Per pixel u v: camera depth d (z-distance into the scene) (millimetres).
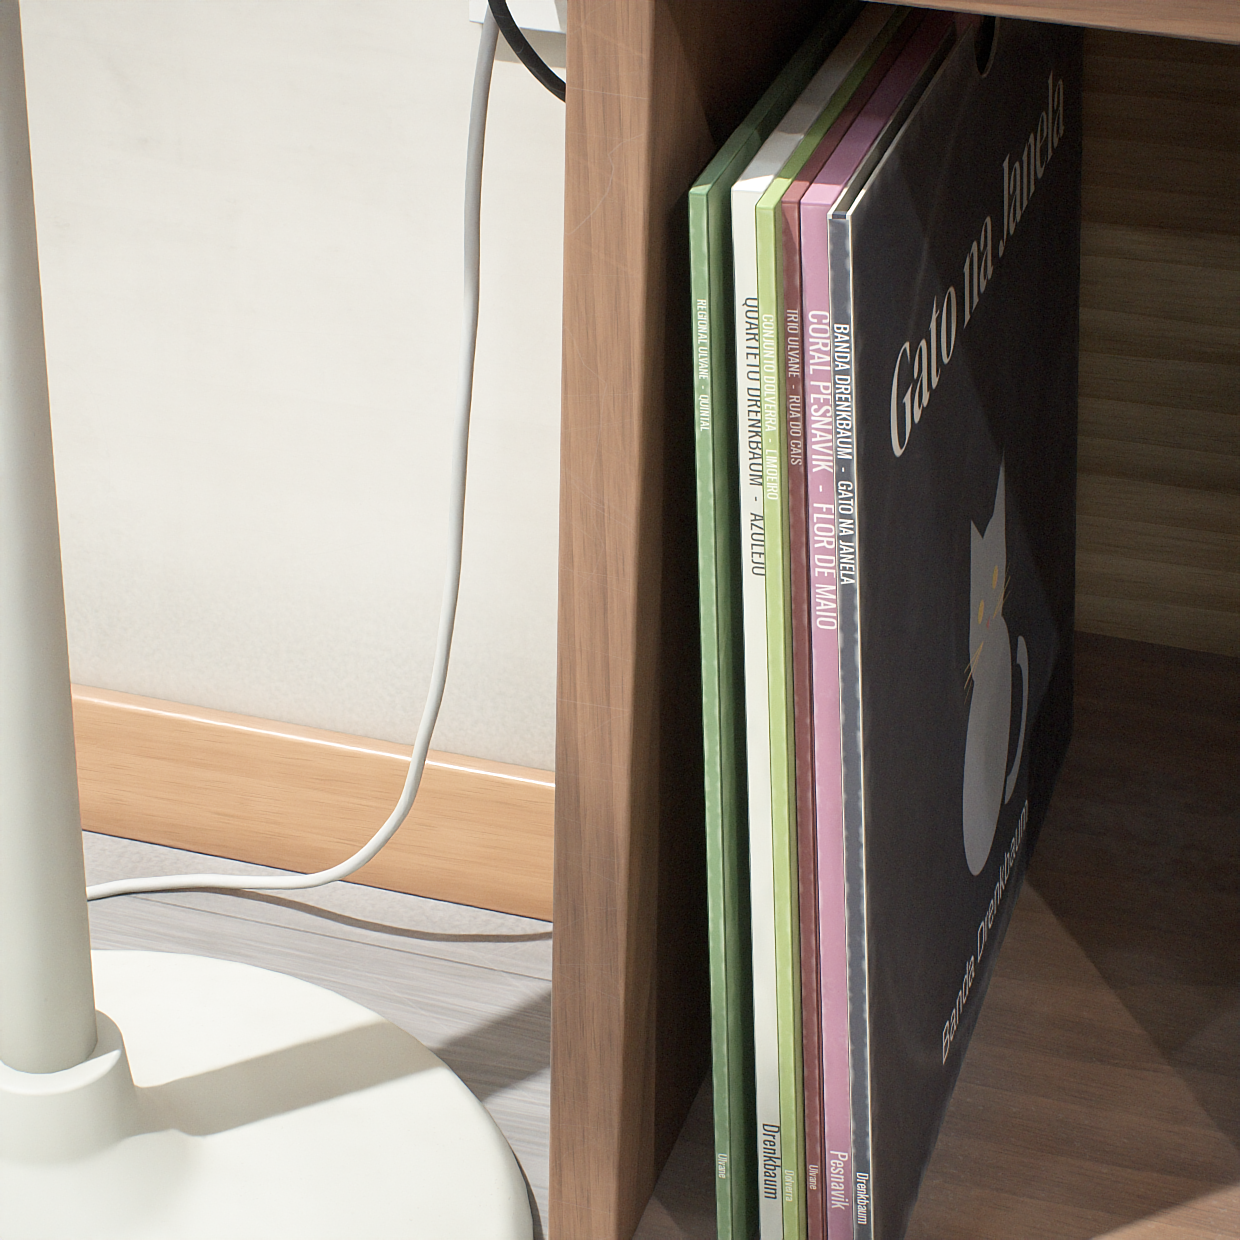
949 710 845
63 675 983
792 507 717
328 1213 1085
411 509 1240
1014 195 869
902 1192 843
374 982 1265
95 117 1196
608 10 662
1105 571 1134
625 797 759
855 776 742
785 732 741
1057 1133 894
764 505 713
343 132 1168
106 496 1280
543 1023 1244
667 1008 843
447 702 1280
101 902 1310
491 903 1308
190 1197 1076
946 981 880
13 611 958
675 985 848
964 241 803
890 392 730
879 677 748
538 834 1283
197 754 1316
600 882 774
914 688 793
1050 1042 931
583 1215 828
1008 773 954
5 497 939
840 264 679
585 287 695
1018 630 947
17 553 949
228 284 1215
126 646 1315
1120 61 1041
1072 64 948
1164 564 1126
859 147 708
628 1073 809
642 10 660
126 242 1219
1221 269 1066
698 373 704
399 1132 1132
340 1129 1127
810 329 694
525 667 1260
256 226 1198
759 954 784
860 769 740
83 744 1332
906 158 723
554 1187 827
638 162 677
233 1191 1085
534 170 1152
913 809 807
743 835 784
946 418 801
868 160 705
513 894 1302
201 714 1310
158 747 1320
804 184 688
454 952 1285
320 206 1186
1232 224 1057
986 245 834
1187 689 1114
